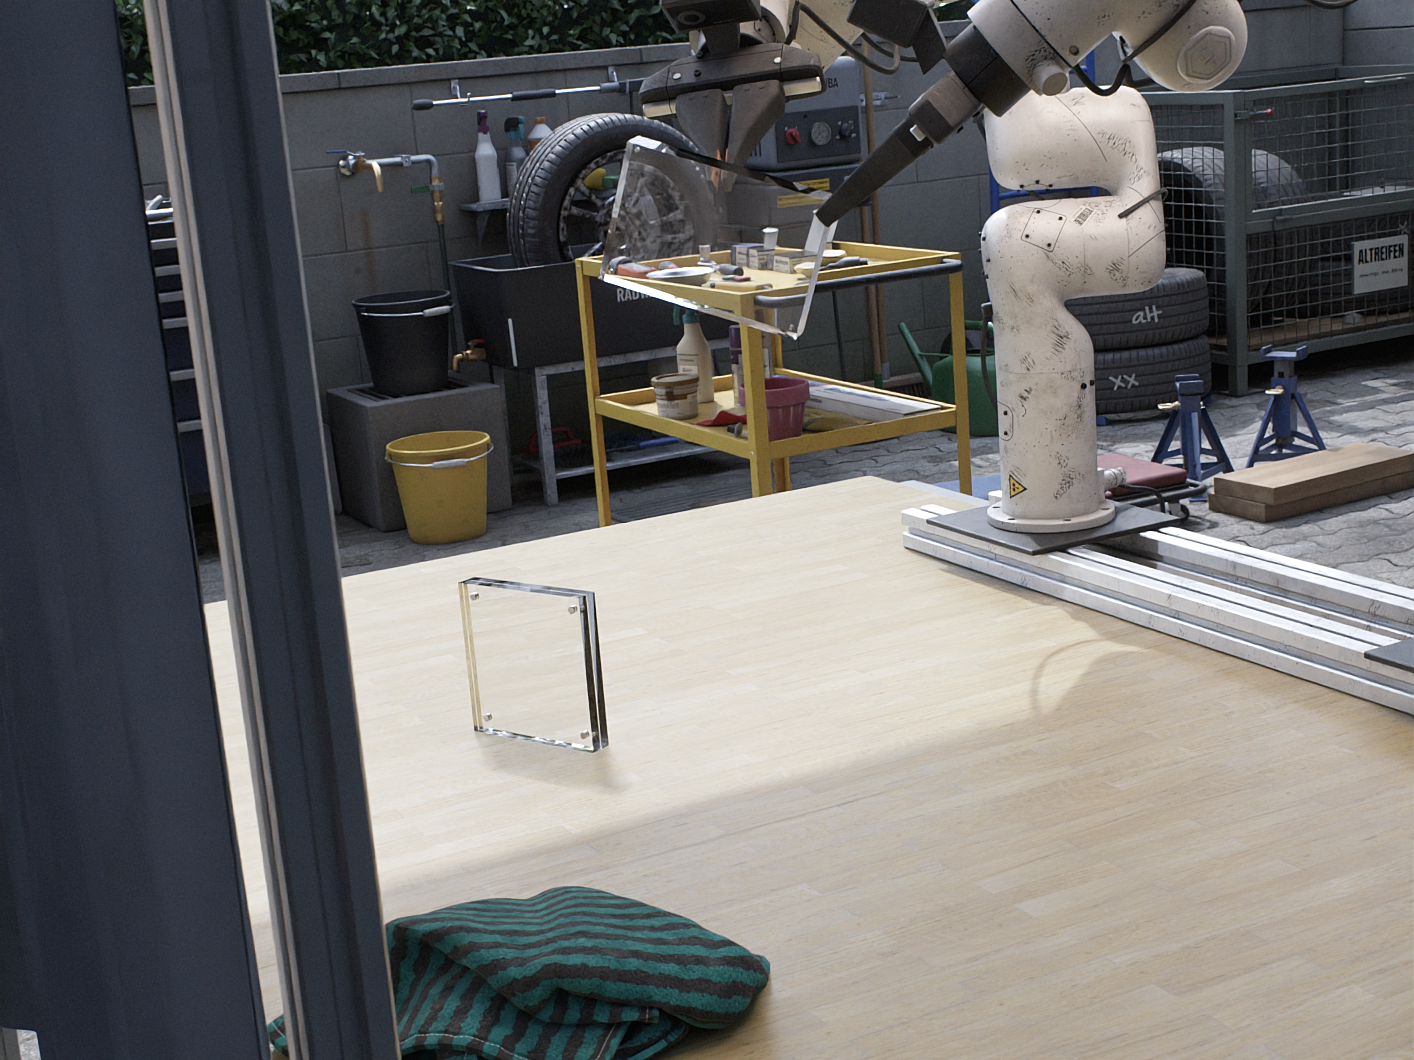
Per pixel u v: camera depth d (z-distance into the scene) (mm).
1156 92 6669
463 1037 1080
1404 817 1349
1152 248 1918
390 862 1406
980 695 1655
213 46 588
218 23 588
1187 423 5296
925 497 2356
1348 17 7551
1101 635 1788
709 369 4628
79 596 713
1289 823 1353
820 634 1856
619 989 1096
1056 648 1762
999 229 1930
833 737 1584
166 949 677
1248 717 1557
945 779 1479
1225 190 6427
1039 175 1946
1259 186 6452
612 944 1119
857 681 1715
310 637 630
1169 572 1932
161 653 642
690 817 1445
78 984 936
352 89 5890
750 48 1546
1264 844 1323
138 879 736
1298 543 4767
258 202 596
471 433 5557
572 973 1091
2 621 919
